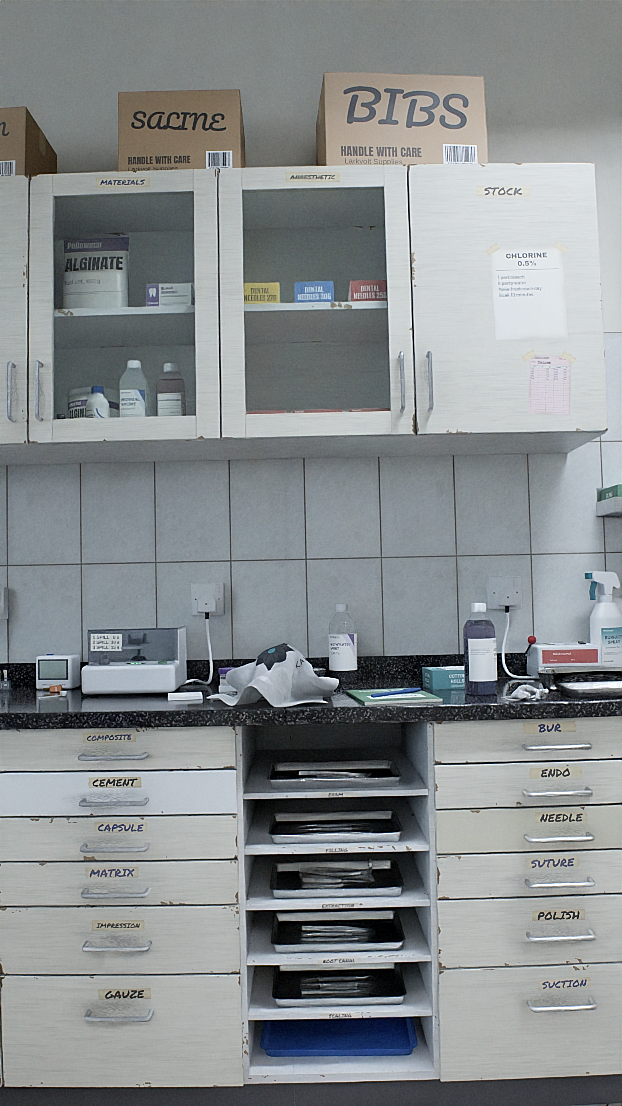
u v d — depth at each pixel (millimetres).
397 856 2012
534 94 2297
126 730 1708
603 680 1880
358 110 2011
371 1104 1739
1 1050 1685
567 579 2230
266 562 2234
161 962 1686
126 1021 1646
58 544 2237
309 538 2236
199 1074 1676
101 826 1699
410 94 2022
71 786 1703
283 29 2307
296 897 1745
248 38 2306
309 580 2231
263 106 2297
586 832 1696
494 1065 1675
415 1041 1770
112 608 2229
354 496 2241
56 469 2246
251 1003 1756
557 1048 1677
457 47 2304
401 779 1825
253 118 2295
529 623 2225
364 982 1835
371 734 2208
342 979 1844
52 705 1801
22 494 2243
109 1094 1740
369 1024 1882
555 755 1703
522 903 1690
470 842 1696
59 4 2312
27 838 1698
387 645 2223
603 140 2291
